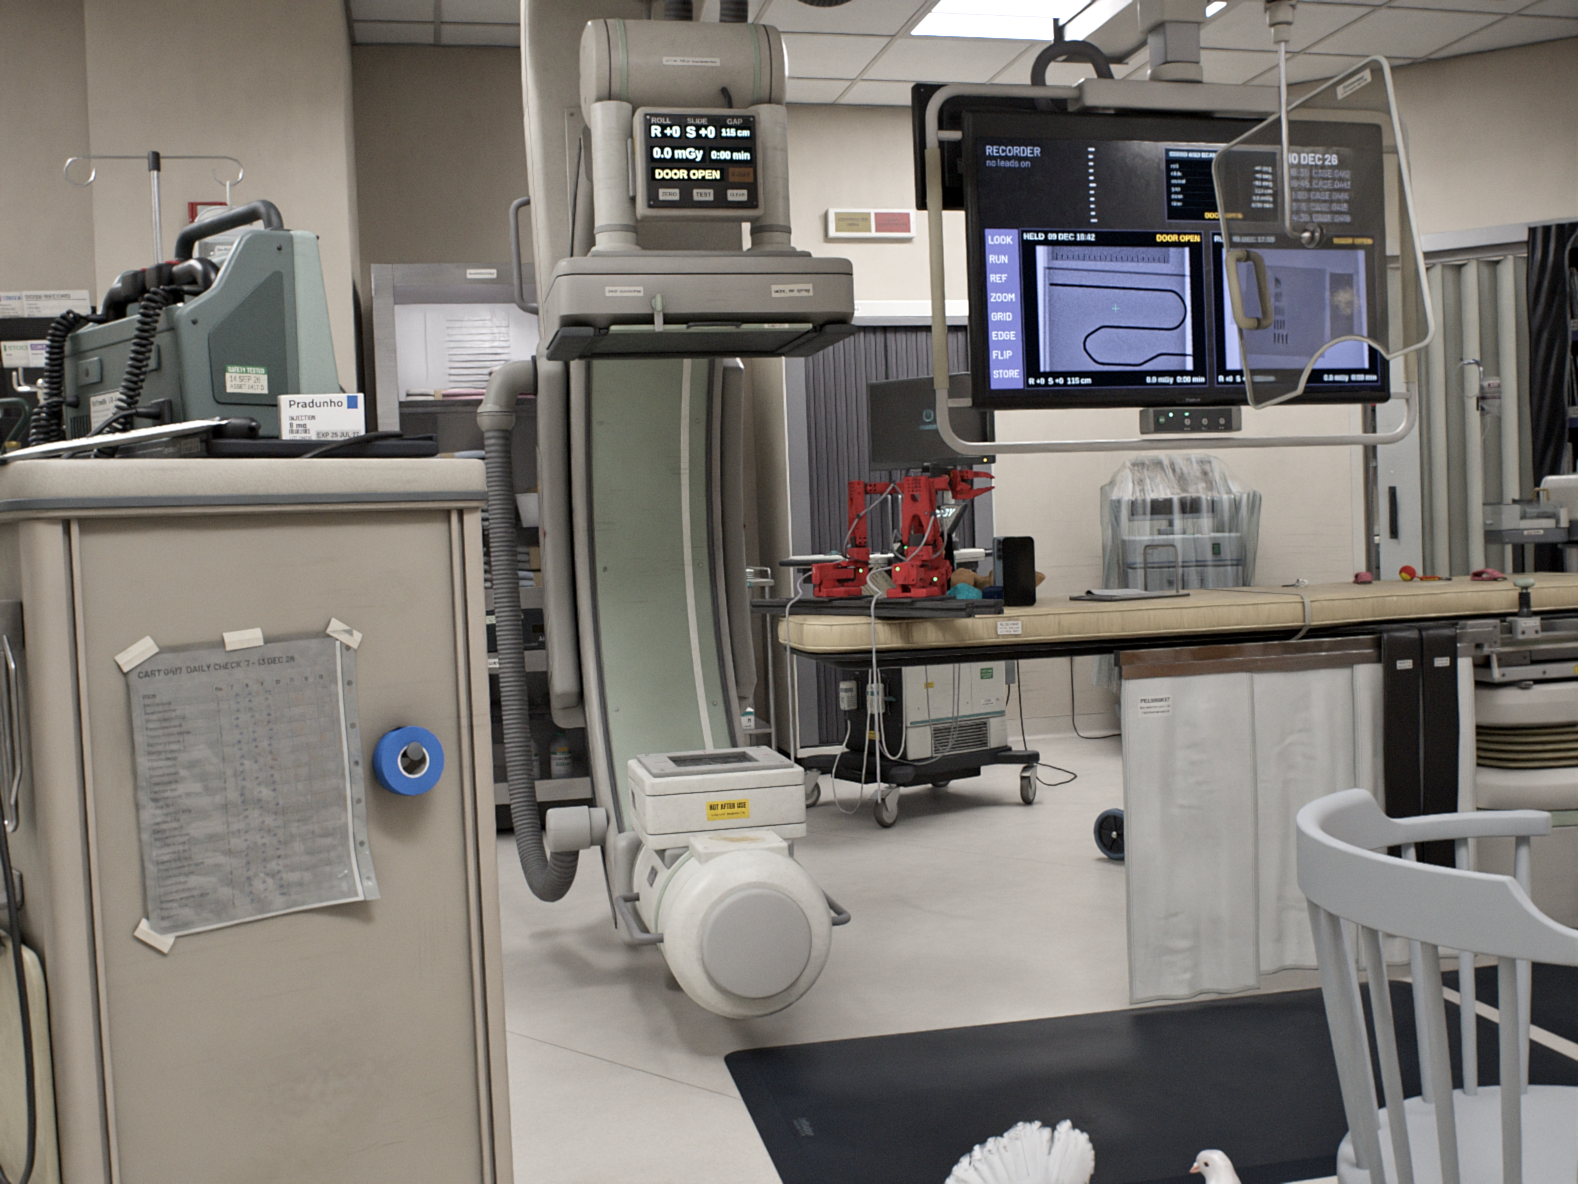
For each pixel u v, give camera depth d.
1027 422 7.391
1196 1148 2.502
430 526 1.657
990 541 6.691
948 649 3.225
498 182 6.110
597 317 3.055
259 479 1.516
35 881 1.470
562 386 4.053
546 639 4.226
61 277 5.183
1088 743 7.193
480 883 1.692
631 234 3.194
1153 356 4.400
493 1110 1.700
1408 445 6.917
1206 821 3.237
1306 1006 3.199
